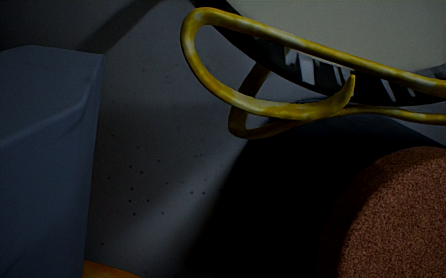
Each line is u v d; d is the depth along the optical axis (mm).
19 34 293
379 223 208
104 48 301
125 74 305
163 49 307
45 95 76
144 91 308
